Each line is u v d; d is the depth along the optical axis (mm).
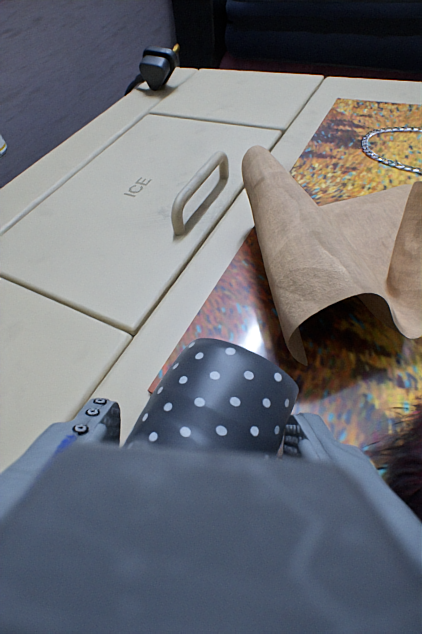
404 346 171
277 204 168
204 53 610
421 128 285
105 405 117
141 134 354
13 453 166
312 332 182
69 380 187
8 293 234
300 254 146
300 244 148
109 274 234
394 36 465
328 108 335
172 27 620
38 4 406
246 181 203
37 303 225
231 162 300
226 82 405
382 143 281
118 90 560
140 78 412
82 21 463
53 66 449
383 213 218
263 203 179
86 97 510
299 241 150
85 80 499
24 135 447
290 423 122
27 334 210
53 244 262
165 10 590
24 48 410
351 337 178
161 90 415
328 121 314
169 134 346
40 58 430
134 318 208
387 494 76
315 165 275
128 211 276
